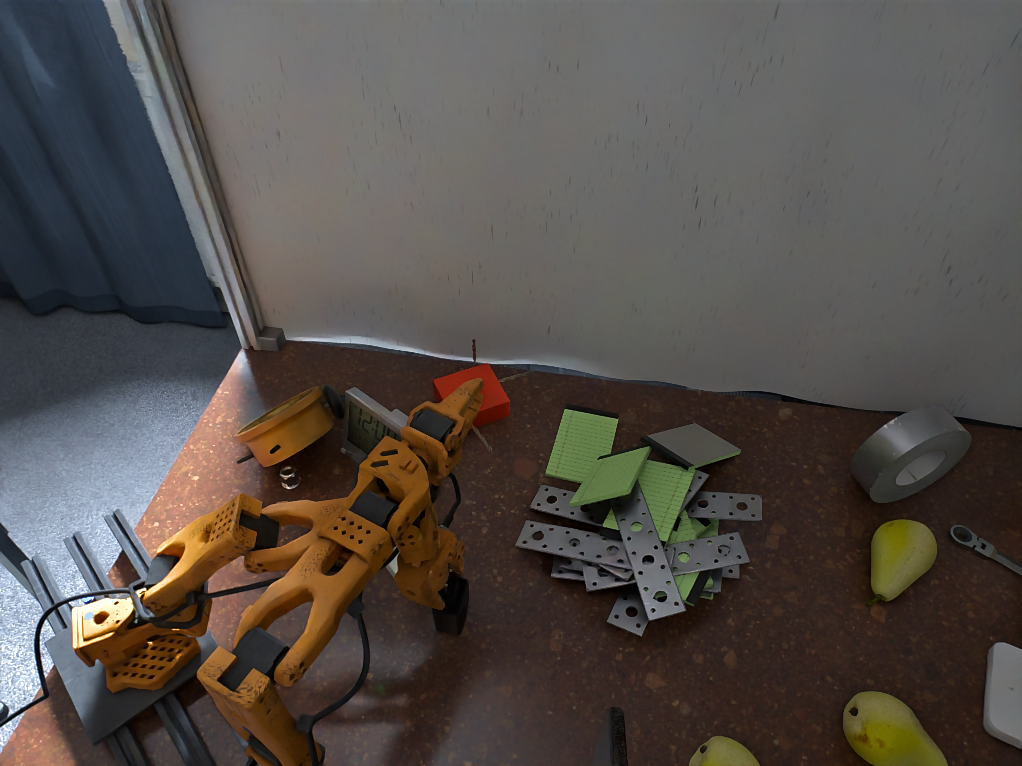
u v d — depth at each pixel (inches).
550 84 31.32
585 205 35.35
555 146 33.38
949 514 36.87
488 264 38.42
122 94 64.38
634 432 40.23
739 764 26.45
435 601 29.15
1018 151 29.90
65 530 67.50
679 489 34.75
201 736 29.30
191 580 25.82
